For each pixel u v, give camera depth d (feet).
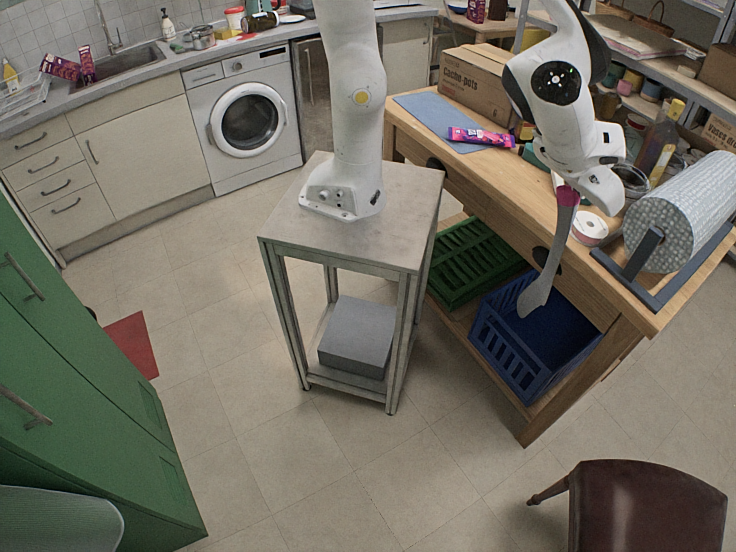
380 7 6.828
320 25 2.144
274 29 6.127
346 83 2.155
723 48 2.585
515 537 3.832
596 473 2.781
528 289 3.232
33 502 1.592
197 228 7.274
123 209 6.700
